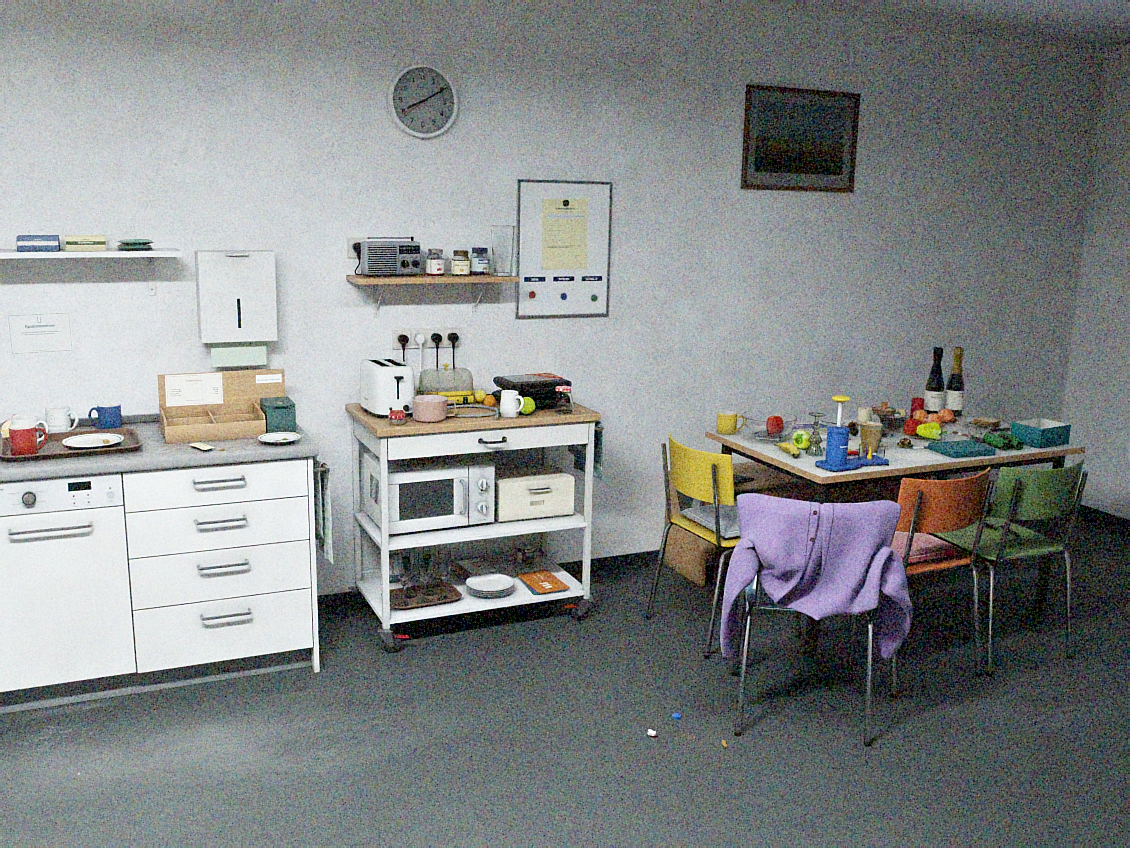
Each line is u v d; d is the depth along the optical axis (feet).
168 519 11.414
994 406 19.032
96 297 12.380
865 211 16.899
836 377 17.338
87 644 11.314
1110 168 18.512
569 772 10.496
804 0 15.204
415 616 13.150
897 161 16.968
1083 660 13.325
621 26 14.483
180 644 11.747
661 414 16.047
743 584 10.725
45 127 11.786
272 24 12.583
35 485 10.764
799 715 11.768
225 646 11.972
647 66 14.771
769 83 15.663
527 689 12.238
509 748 10.922
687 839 9.434
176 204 12.546
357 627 13.836
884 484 16.718
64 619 11.160
